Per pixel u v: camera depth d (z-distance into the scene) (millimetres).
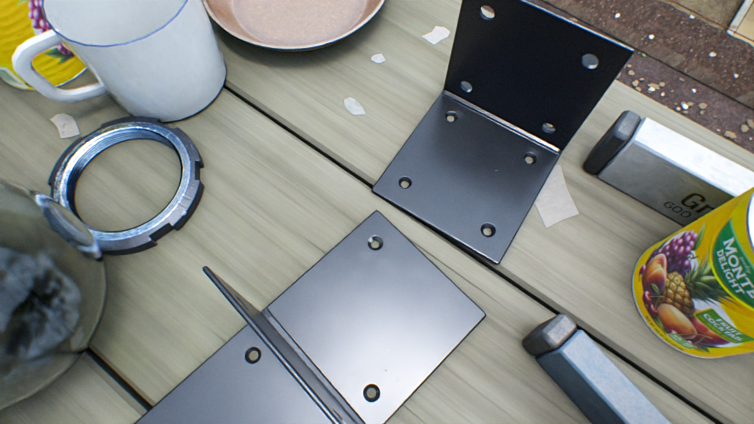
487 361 279
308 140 340
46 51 326
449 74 332
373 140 337
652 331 287
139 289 293
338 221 313
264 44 338
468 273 300
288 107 347
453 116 345
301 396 268
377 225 308
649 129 285
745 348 244
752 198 210
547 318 290
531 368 278
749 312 216
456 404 270
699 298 239
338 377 272
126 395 271
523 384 274
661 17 1343
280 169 327
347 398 268
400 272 296
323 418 263
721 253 220
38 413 265
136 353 278
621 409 231
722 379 277
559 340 244
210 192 320
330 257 300
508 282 301
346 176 326
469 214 312
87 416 264
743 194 224
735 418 269
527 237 310
